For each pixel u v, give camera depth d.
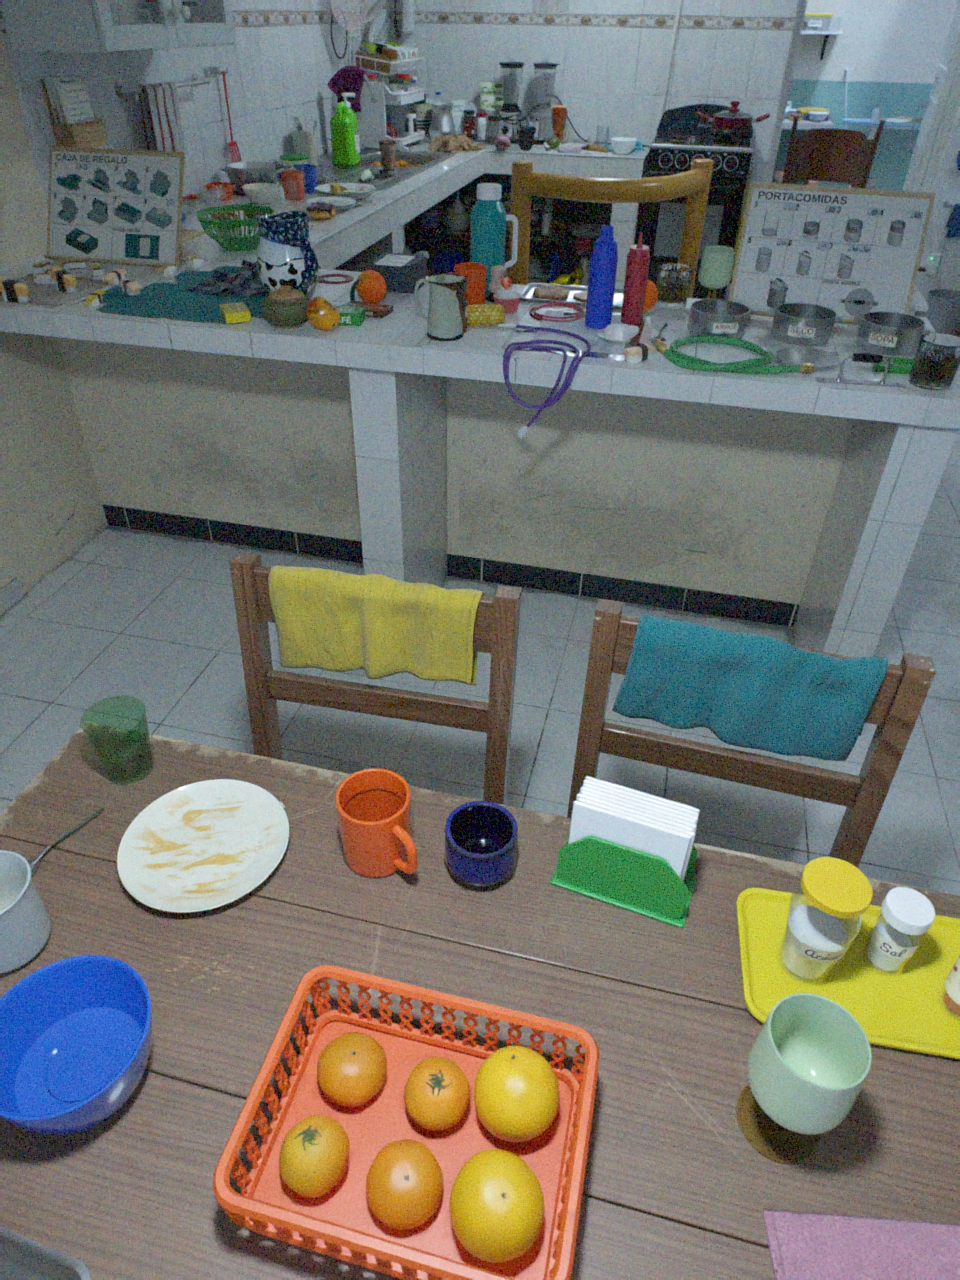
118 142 2.805
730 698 1.111
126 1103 0.747
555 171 4.509
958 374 1.799
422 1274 0.639
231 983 0.840
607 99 4.708
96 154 2.391
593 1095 0.688
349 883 0.937
